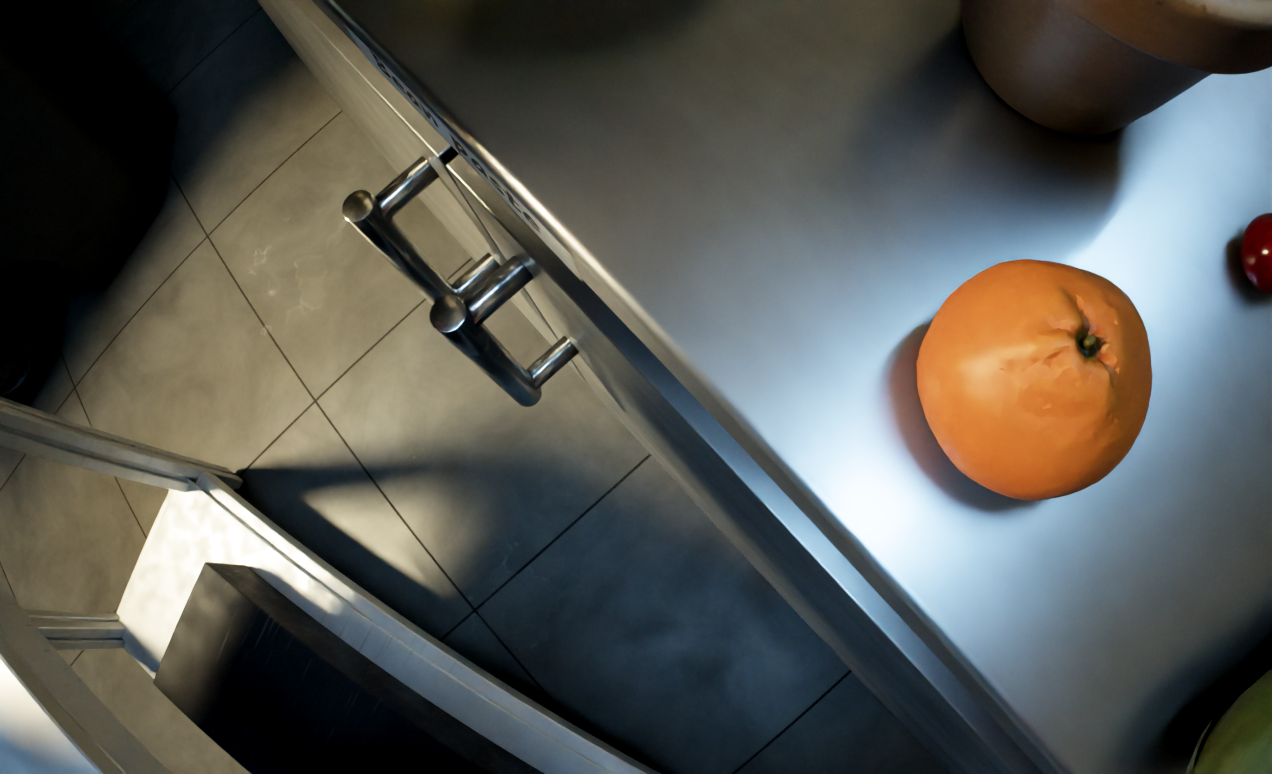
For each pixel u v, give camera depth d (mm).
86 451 773
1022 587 186
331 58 508
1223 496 184
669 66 229
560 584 1064
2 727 292
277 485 1134
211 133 1305
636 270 215
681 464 592
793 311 209
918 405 200
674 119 225
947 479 195
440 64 238
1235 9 112
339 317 1185
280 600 913
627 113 227
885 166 216
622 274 215
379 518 1108
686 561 1055
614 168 223
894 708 678
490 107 232
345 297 1192
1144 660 177
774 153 220
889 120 219
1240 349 193
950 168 214
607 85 230
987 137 215
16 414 636
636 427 724
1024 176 211
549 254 386
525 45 236
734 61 228
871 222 212
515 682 1038
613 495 1085
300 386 1166
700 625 1034
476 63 237
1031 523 190
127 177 1148
